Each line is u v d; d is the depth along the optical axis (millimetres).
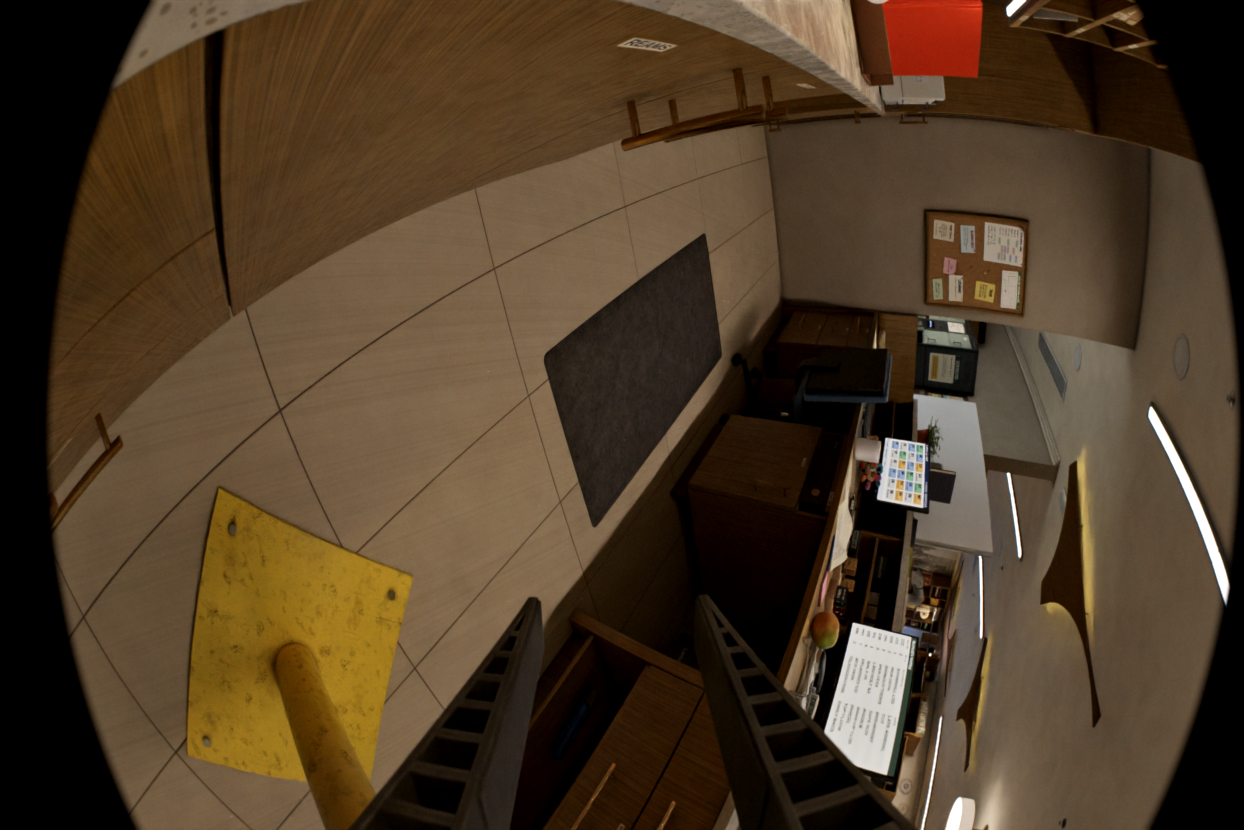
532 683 129
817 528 1522
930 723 6811
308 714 497
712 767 922
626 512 1646
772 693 101
